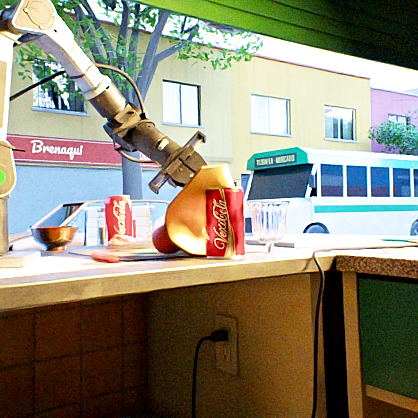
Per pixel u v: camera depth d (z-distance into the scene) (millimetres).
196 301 1244
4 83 891
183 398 1285
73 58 984
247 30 2136
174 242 926
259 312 1072
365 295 930
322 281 893
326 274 1738
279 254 960
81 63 995
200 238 1058
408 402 884
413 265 839
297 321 990
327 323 1736
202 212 1021
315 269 931
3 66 891
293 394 1000
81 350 1313
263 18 2177
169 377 1334
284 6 2238
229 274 816
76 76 1008
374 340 917
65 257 1005
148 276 731
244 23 2115
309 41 2336
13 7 924
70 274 705
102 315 1348
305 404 977
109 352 1356
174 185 1112
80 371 1310
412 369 863
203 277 787
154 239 972
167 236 920
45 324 1263
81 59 995
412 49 2774
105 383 1348
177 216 956
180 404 1295
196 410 1243
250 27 2134
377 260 889
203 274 787
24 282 636
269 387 1050
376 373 915
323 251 980
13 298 625
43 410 1256
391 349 892
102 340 1346
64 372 1287
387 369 898
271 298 1044
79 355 1310
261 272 856
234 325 1125
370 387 939
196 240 1021
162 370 1360
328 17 2400
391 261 869
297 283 990
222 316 1157
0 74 887
